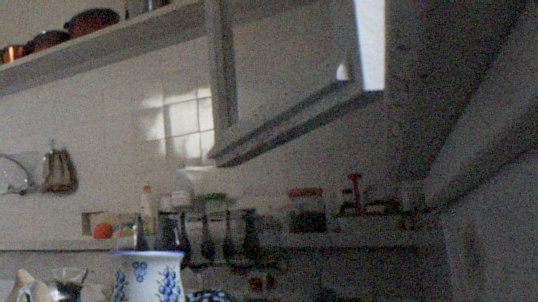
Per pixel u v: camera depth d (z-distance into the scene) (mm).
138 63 2138
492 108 212
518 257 284
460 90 250
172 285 511
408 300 994
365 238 1036
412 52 205
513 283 302
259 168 1759
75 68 2331
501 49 190
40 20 2567
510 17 171
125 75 2176
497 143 223
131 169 2108
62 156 2284
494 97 207
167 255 508
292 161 1689
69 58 2231
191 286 1316
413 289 1006
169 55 2042
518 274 288
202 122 1918
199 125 1926
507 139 212
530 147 240
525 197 257
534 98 160
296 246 1122
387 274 1037
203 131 1913
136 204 2076
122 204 2121
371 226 1047
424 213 752
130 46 2105
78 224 2265
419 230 887
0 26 2771
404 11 176
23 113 2573
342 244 1063
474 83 239
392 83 259
